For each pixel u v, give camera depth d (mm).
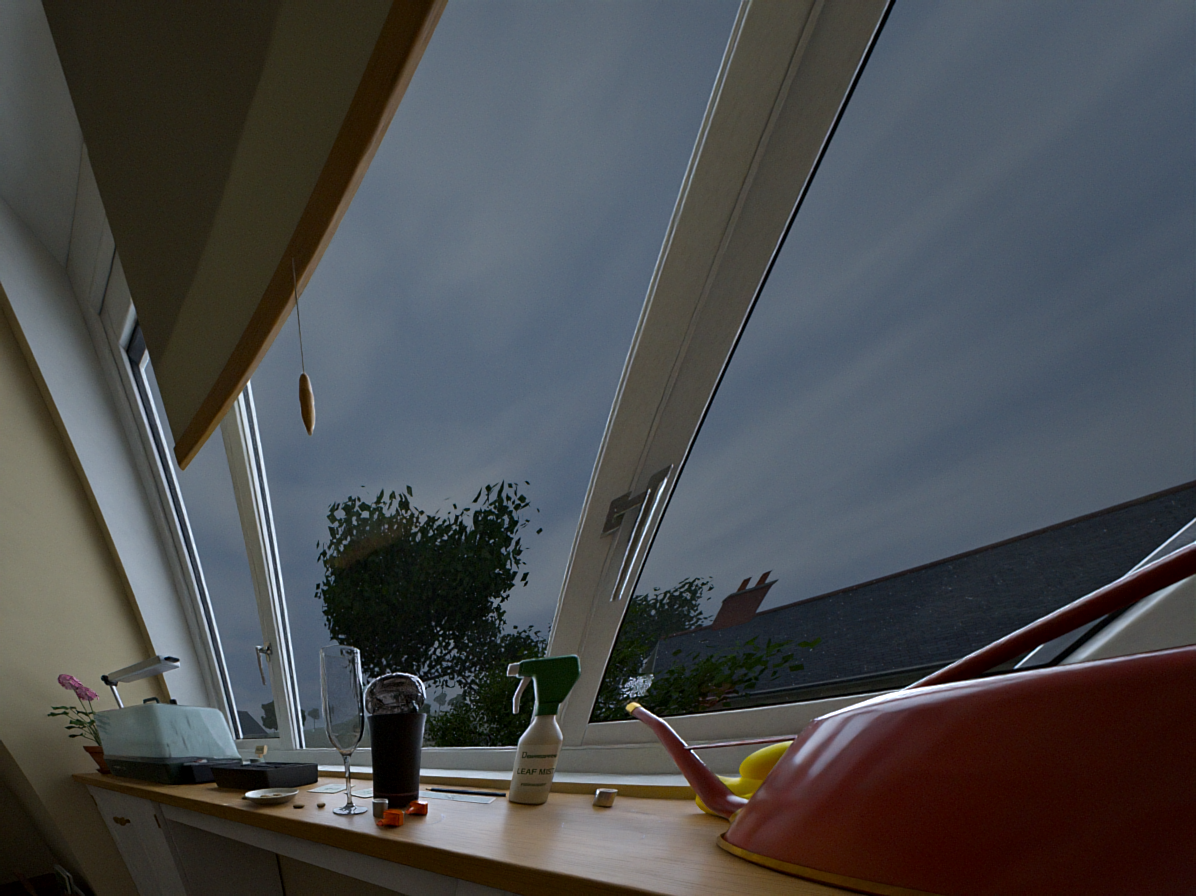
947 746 171
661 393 455
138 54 534
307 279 481
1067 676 160
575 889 218
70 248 929
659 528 497
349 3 409
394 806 454
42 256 936
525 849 268
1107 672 155
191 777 751
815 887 198
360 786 659
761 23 404
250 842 575
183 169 538
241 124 484
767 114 406
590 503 505
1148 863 152
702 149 423
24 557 949
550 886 228
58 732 1038
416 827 343
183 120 522
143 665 771
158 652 1168
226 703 1321
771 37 403
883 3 390
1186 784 147
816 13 393
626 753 574
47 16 593
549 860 243
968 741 168
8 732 963
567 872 222
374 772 437
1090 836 156
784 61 401
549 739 396
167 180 555
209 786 722
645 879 209
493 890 280
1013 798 162
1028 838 161
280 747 1200
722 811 284
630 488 482
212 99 496
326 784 704
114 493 1034
